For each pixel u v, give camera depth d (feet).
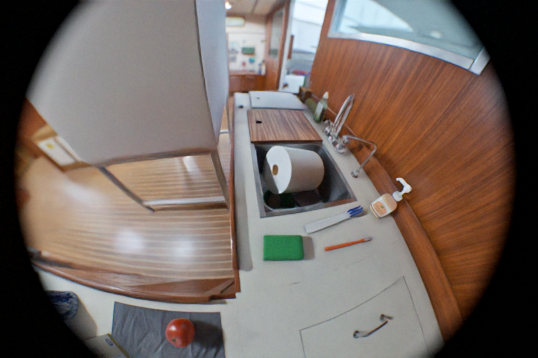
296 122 2.492
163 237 3.405
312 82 3.321
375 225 1.292
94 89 0.935
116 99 1.149
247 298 0.830
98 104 1.086
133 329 0.484
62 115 0.912
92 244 2.598
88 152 1.531
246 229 1.215
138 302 0.637
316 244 1.158
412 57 0.899
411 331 0.512
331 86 2.586
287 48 4.962
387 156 1.566
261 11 6.241
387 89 1.371
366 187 1.660
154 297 0.653
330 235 1.219
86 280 0.536
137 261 2.763
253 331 0.664
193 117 1.679
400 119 1.287
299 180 1.632
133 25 0.669
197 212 4.116
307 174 1.676
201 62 1.187
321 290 0.885
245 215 1.306
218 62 2.165
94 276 0.906
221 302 0.786
